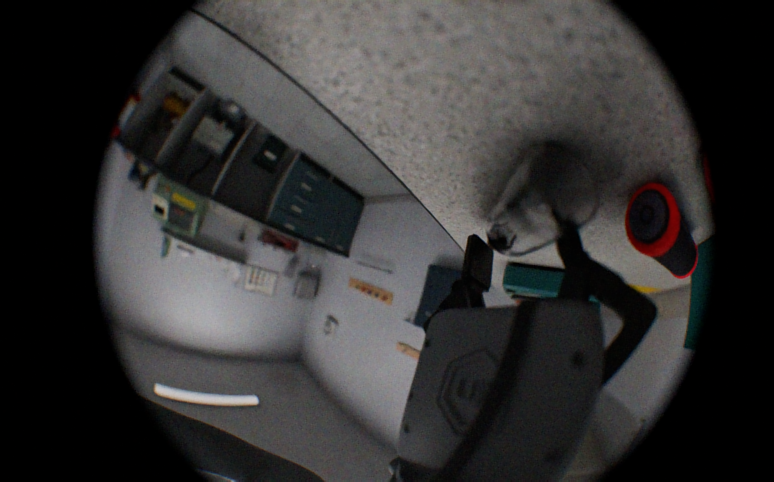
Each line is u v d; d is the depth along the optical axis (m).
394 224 2.007
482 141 0.073
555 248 0.157
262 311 1.773
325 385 1.725
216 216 1.274
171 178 0.541
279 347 1.922
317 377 1.843
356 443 0.991
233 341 1.368
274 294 1.932
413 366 1.318
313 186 1.762
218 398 0.603
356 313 1.862
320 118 1.098
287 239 1.674
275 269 1.950
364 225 2.292
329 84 0.059
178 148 0.645
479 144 0.076
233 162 1.210
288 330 2.073
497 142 0.070
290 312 2.121
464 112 0.061
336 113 0.077
